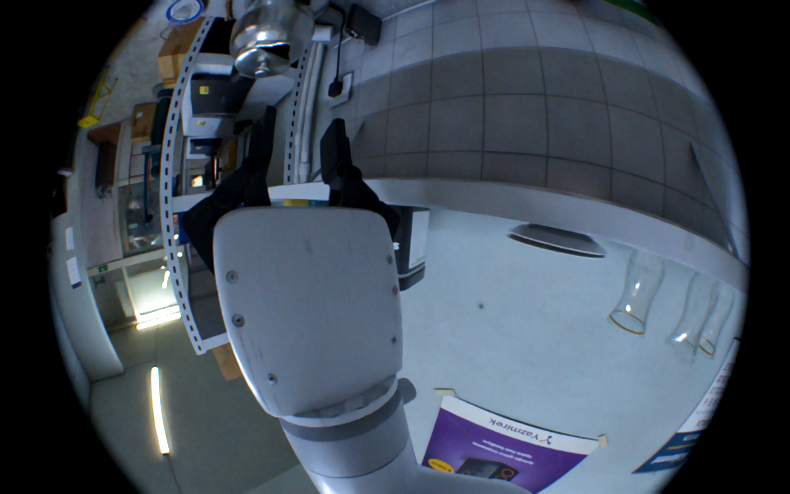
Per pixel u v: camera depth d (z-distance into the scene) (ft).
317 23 1.017
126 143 2.912
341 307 0.317
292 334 0.263
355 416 0.248
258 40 0.465
